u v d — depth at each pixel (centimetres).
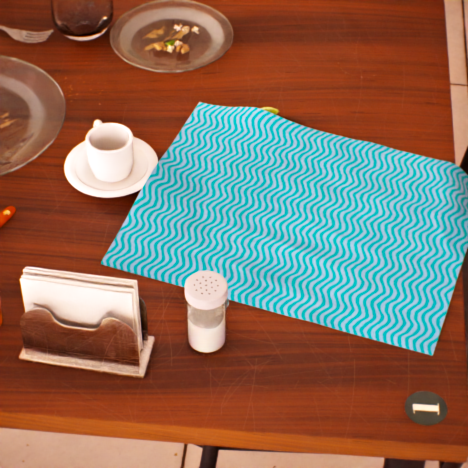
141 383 129.1
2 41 171.0
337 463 211.9
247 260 141.6
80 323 127.8
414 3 178.7
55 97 162.3
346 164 153.2
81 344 128.1
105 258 141.6
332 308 136.6
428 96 163.4
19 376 129.4
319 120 159.5
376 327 134.7
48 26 173.6
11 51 169.4
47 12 176.0
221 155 154.3
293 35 172.6
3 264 140.9
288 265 141.1
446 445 124.0
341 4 178.2
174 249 142.7
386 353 132.3
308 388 128.9
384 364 131.2
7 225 145.3
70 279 124.5
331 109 161.1
